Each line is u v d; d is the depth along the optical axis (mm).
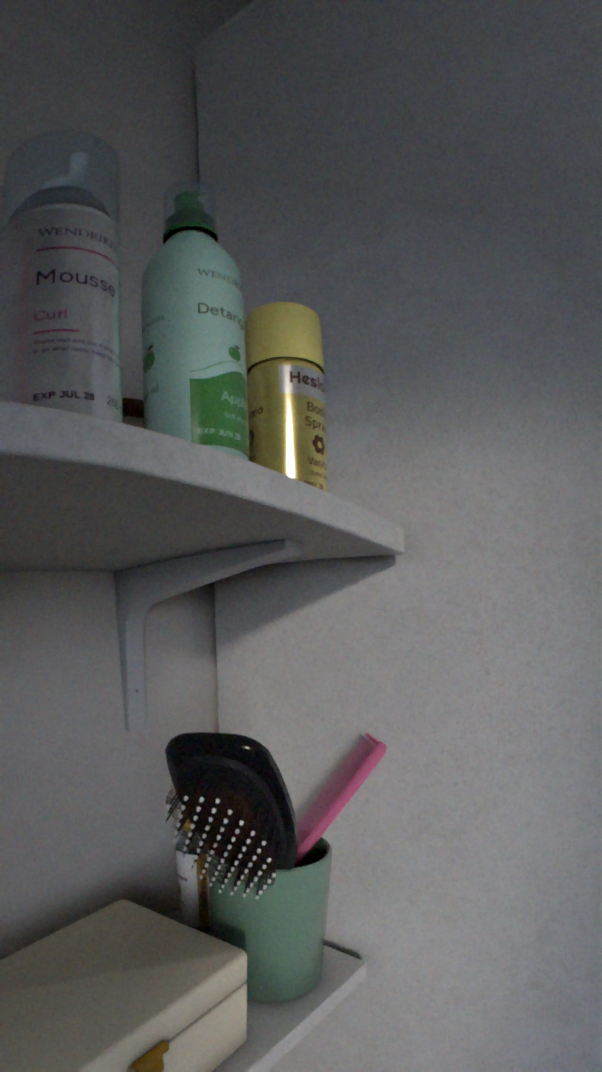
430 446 235
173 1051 284
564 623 239
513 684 277
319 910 360
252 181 152
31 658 323
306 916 353
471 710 302
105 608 349
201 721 465
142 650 378
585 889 294
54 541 221
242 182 155
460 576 267
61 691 350
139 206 174
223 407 161
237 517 200
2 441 101
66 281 93
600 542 203
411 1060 455
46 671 335
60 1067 232
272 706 408
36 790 364
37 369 112
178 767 264
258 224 183
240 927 357
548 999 340
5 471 117
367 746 344
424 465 244
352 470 275
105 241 88
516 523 229
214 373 151
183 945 322
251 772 247
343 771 360
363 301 195
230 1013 319
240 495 168
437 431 227
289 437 203
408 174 103
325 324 220
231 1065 332
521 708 280
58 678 344
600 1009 313
